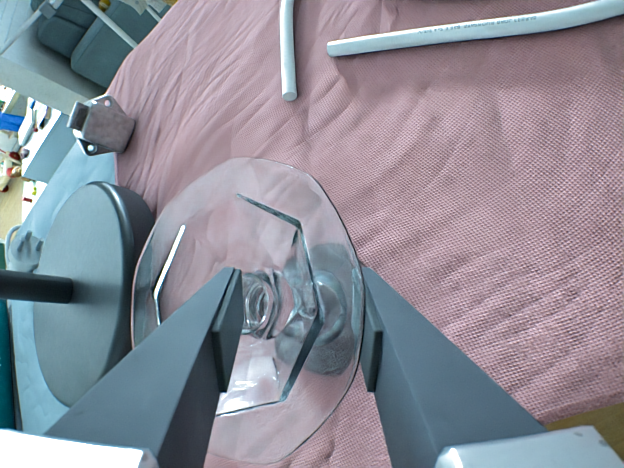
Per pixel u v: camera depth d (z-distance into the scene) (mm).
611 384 97
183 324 73
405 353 65
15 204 3107
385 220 151
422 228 142
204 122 227
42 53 1275
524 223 122
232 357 88
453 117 143
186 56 264
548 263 116
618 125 110
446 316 129
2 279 185
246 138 206
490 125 134
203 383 67
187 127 237
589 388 100
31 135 1589
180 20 285
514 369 113
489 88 138
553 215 118
